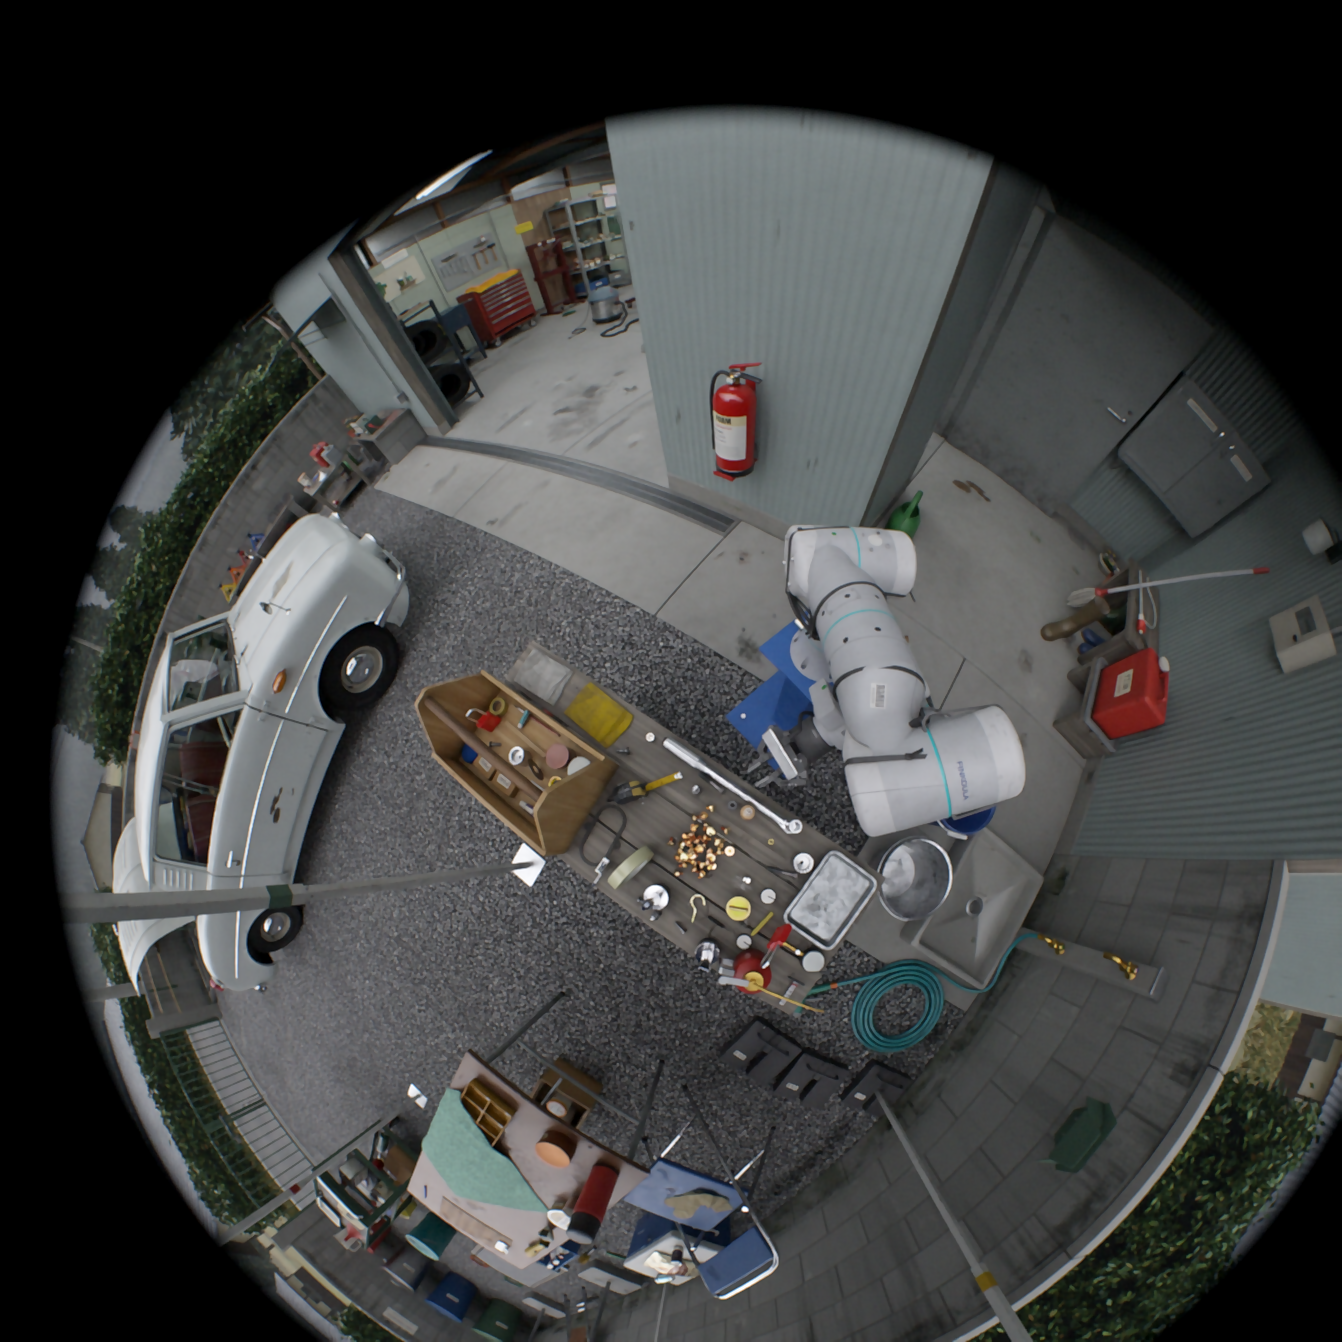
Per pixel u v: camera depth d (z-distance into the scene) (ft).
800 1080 4.450
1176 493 2.405
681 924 2.867
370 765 5.070
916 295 1.097
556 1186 2.345
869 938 4.825
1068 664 5.199
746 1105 4.616
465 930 4.819
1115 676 3.983
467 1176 2.295
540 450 5.655
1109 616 4.995
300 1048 4.421
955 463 5.623
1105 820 4.090
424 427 5.567
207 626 2.046
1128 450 2.603
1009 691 5.137
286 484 4.210
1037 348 2.283
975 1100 3.357
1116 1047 2.123
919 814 1.188
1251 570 1.381
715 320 2.073
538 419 5.797
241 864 2.851
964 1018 4.646
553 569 5.338
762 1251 2.189
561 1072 3.316
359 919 4.803
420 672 5.198
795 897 2.885
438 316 2.560
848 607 1.419
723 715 5.111
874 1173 3.663
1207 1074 0.946
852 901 2.871
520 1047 4.676
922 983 4.758
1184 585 3.200
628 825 2.933
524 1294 3.702
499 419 5.866
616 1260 4.110
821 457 3.496
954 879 4.469
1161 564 3.902
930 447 5.659
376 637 4.328
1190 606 3.045
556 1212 2.169
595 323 6.496
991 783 1.071
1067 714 5.113
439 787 5.029
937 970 4.712
